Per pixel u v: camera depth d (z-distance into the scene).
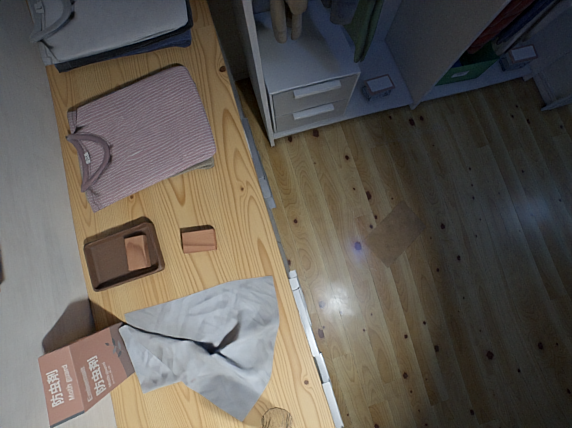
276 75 0.992
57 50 0.527
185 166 0.519
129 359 0.496
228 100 0.590
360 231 1.357
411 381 1.259
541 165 1.422
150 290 0.533
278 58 1.002
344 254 1.341
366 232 1.357
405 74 1.379
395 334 1.291
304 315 0.571
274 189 1.380
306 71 0.996
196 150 0.522
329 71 0.997
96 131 0.537
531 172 1.415
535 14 0.913
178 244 0.547
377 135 1.426
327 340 1.285
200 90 0.593
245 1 0.521
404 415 1.236
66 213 0.540
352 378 1.260
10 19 0.563
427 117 1.447
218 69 0.601
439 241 1.355
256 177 0.568
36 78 0.566
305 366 0.518
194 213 0.556
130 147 0.532
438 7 0.994
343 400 1.244
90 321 0.517
